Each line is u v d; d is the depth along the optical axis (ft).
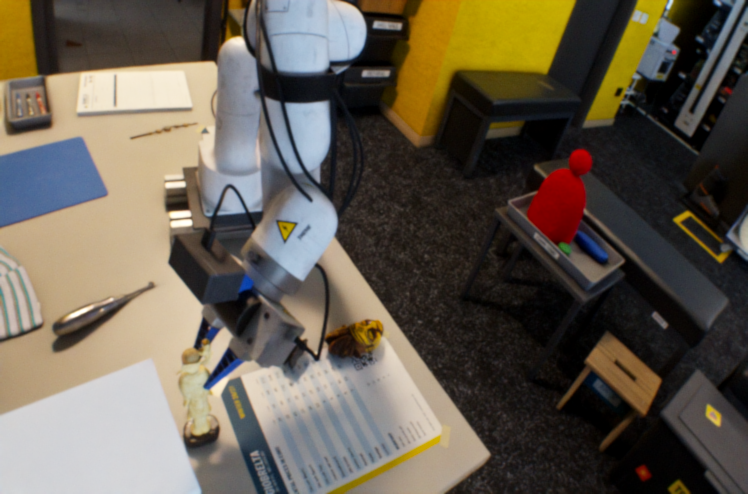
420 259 7.185
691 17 18.434
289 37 1.561
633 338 7.191
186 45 10.567
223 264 1.443
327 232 1.717
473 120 8.951
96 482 1.352
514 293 7.205
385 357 2.556
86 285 2.313
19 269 2.114
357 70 9.042
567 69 12.078
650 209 11.017
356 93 9.490
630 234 6.129
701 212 11.998
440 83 9.052
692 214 11.702
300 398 2.233
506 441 5.230
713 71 15.051
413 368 2.553
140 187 2.981
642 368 5.377
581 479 5.068
